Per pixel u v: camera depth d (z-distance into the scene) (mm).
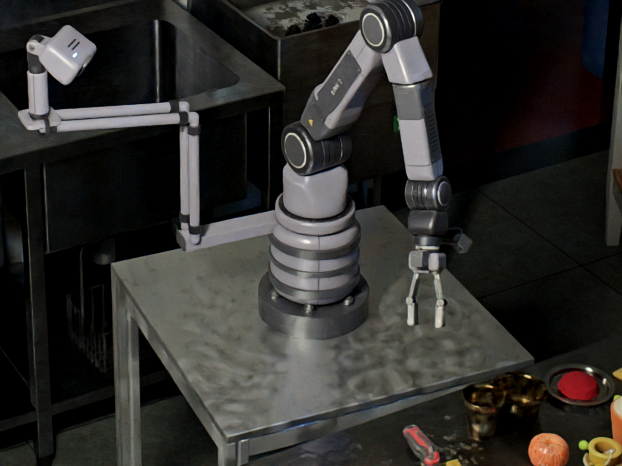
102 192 4167
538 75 6275
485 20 6701
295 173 3251
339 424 3120
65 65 2930
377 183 5363
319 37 4446
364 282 3381
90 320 4578
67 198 4127
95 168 4135
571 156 5738
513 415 3054
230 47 4440
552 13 6757
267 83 4256
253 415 3085
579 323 4879
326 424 3109
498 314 4921
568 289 5033
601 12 6162
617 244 5233
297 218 3248
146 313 3372
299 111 4497
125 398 3617
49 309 4625
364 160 4665
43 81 3000
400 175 5630
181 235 3248
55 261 4836
